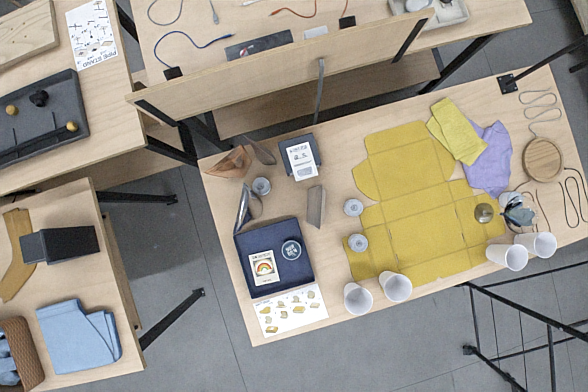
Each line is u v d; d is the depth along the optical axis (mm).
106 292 995
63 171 927
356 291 946
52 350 954
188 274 1811
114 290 995
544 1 1860
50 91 930
